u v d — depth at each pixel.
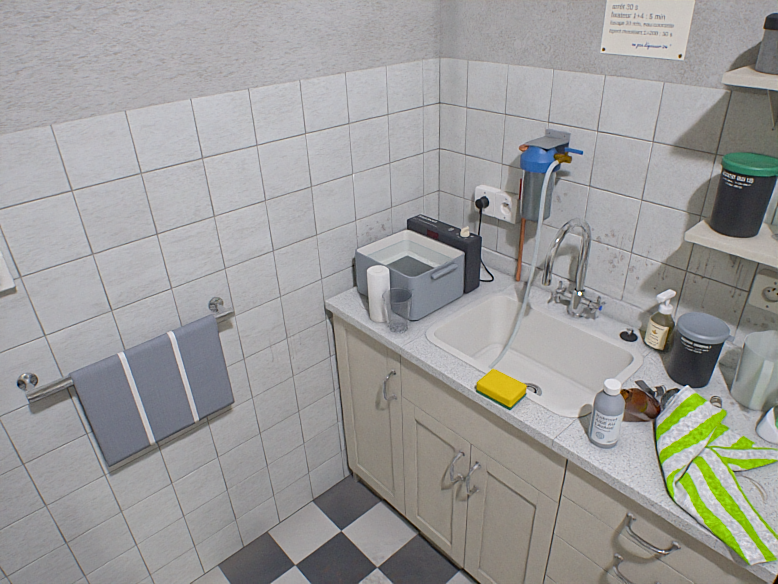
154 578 1.715
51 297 1.215
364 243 1.818
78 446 1.385
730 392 1.306
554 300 1.701
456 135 1.817
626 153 1.407
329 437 2.053
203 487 1.720
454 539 1.732
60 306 1.235
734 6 1.111
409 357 1.504
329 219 1.681
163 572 1.732
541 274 1.743
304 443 1.972
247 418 1.743
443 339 1.619
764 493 1.049
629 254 1.506
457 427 1.493
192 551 1.786
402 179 1.830
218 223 1.434
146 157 1.249
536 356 1.706
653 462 1.131
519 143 1.643
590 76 1.403
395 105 1.695
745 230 1.137
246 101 1.364
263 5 1.304
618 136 1.407
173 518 1.682
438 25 1.696
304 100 1.474
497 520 1.527
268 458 1.872
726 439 1.170
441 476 1.665
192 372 1.441
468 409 1.426
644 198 1.415
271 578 1.843
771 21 0.971
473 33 1.620
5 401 1.224
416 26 1.639
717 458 1.088
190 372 1.437
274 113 1.429
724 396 1.295
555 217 1.644
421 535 1.973
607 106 1.399
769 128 1.141
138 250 1.314
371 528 2.005
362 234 1.797
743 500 1.022
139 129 1.217
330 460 2.107
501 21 1.535
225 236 1.461
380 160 1.735
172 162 1.294
